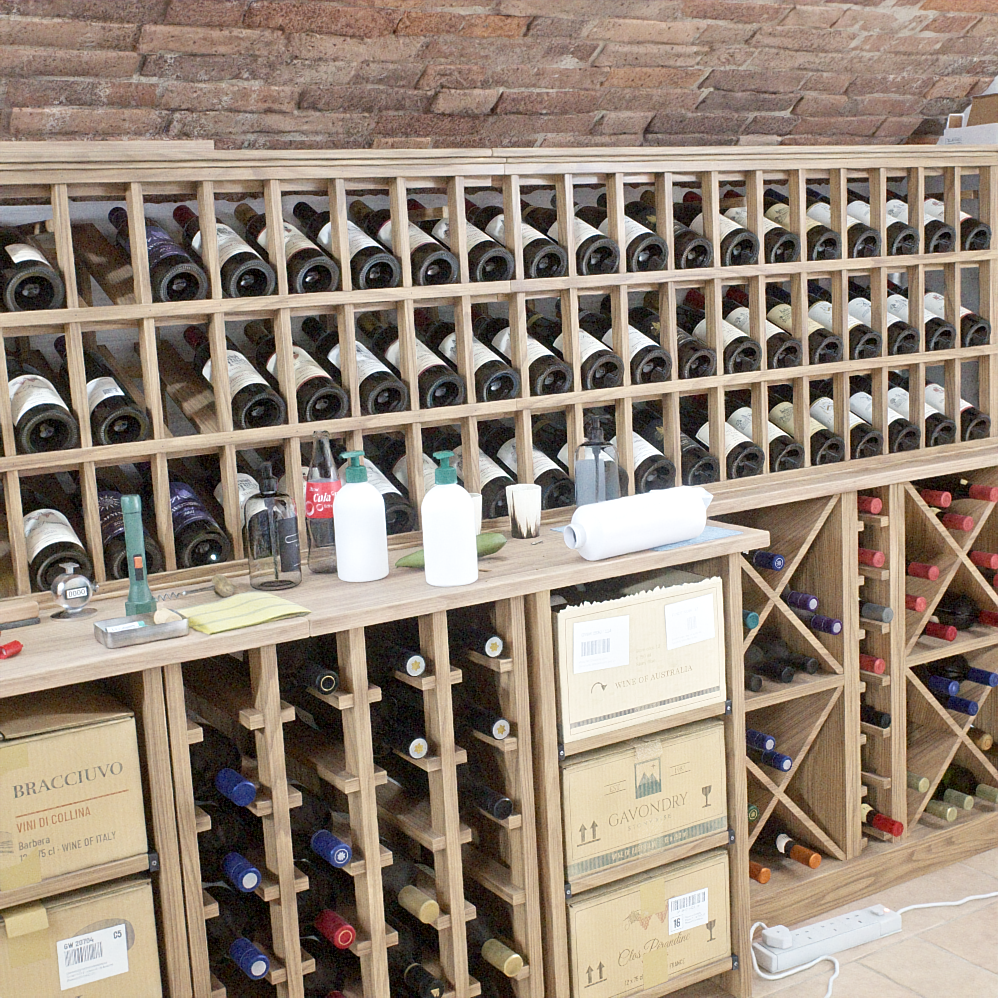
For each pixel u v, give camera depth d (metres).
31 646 1.799
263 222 2.257
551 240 2.478
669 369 2.534
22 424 1.956
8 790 1.715
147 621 1.851
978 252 2.916
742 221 2.694
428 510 1.991
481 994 2.186
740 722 2.317
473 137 2.542
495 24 2.266
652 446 2.581
